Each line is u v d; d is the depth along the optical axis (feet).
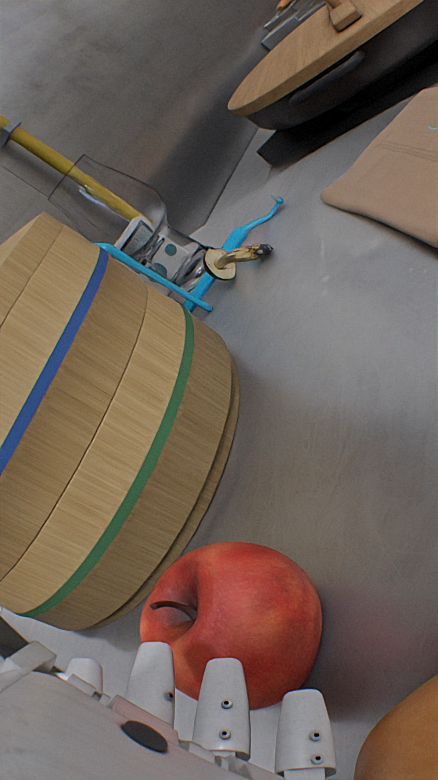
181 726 0.718
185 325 1.120
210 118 2.924
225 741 0.321
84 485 0.866
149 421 0.937
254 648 0.525
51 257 0.909
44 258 0.894
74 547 0.884
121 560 0.927
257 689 0.520
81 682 0.206
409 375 0.783
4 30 2.074
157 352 0.998
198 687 0.525
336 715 0.542
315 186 1.477
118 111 2.489
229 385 1.111
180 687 0.549
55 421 0.834
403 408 0.757
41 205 2.135
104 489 0.884
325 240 1.237
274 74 2.059
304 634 0.564
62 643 1.171
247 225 1.579
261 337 1.221
